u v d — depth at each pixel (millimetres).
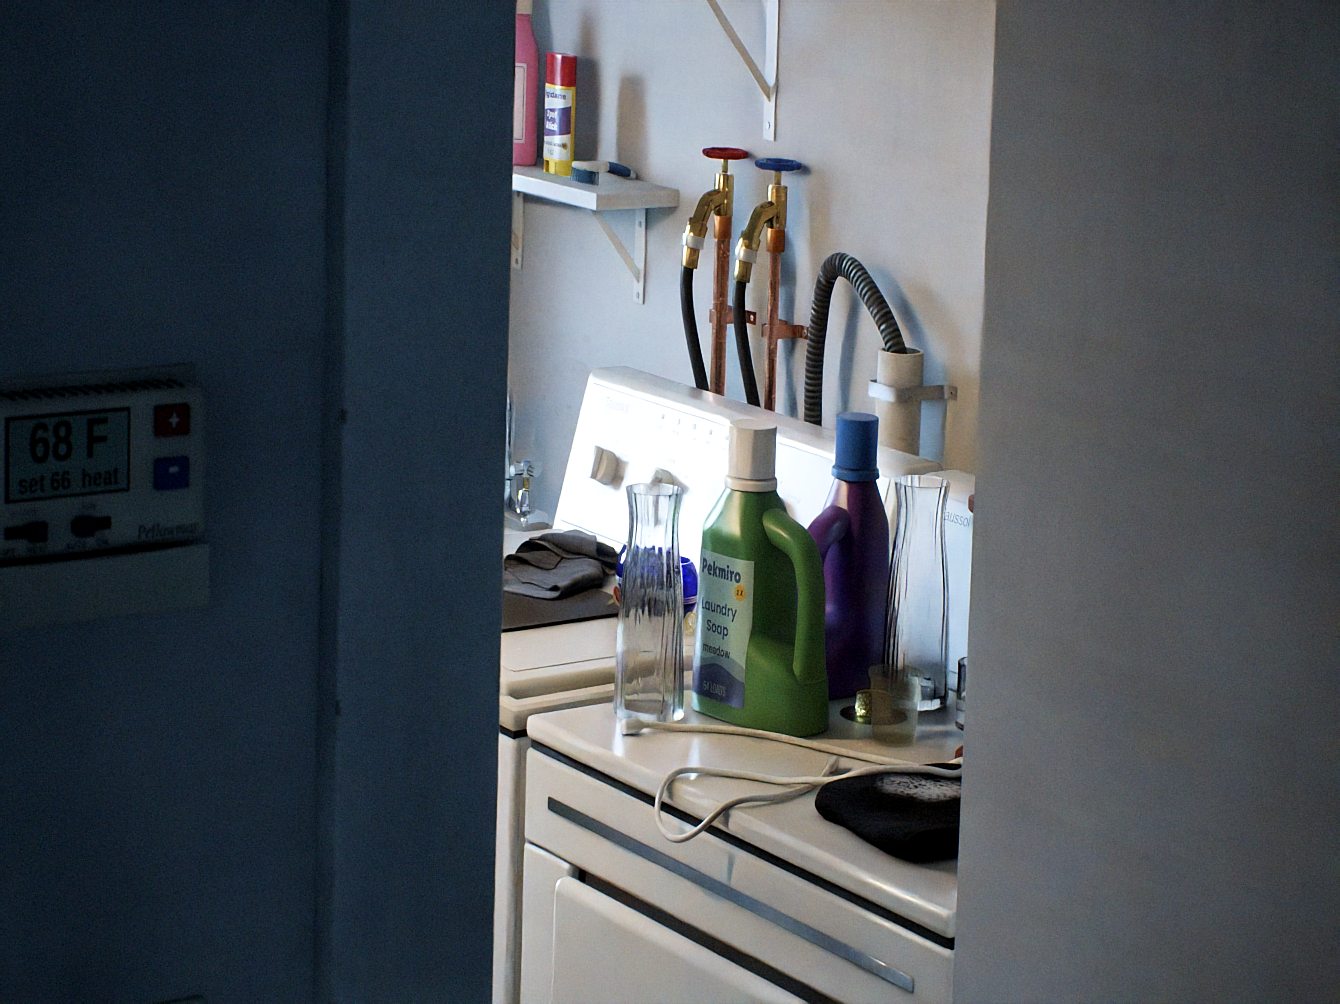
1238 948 2901
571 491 4679
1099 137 2980
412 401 1885
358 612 1881
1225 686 2895
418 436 1890
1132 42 2941
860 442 3956
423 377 1887
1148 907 2987
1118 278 2971
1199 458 2904
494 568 1934
